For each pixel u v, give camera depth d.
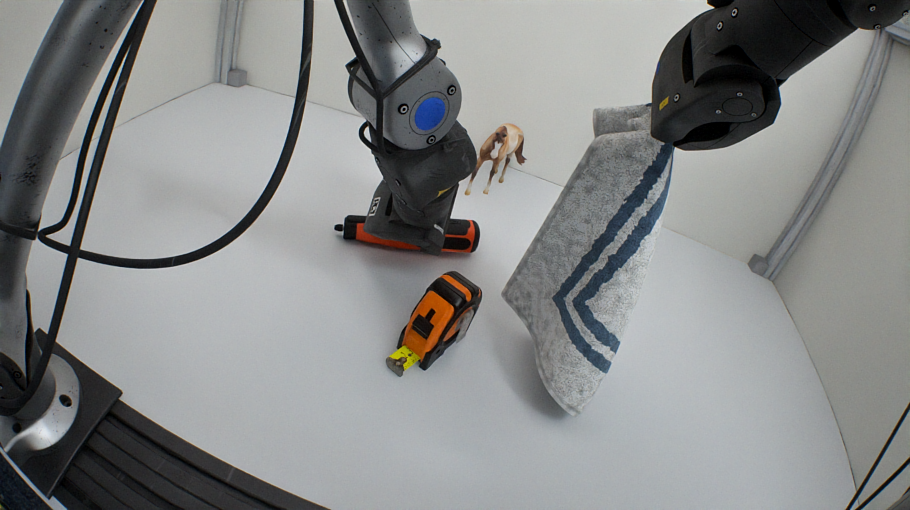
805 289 0.821
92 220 0.503
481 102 0.938
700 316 0.733
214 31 0.896
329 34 0.914
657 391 0.554
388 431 0.415
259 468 0.343
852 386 0.576
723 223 0.956
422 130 0.316
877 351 0.536
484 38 0.861
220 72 0.974
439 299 0.467
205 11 0.828
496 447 0.432
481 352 0.534
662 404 0.536
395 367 0.467
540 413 0.481
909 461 0.142
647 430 0.494
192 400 0.371
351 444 0.392
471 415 0.457
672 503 0.412
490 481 0.398
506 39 0.853
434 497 0.371
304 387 0.427
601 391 0.531
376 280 0.586
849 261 0.689
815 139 0.785
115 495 0.238
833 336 0.681
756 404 0.577
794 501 0.427
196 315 0.451
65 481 0.226
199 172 0.666
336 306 0.529
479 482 0.394
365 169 0.815
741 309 0.799
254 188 0.673
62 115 0.164
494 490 0.391
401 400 0.449
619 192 0.397
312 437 0.385
